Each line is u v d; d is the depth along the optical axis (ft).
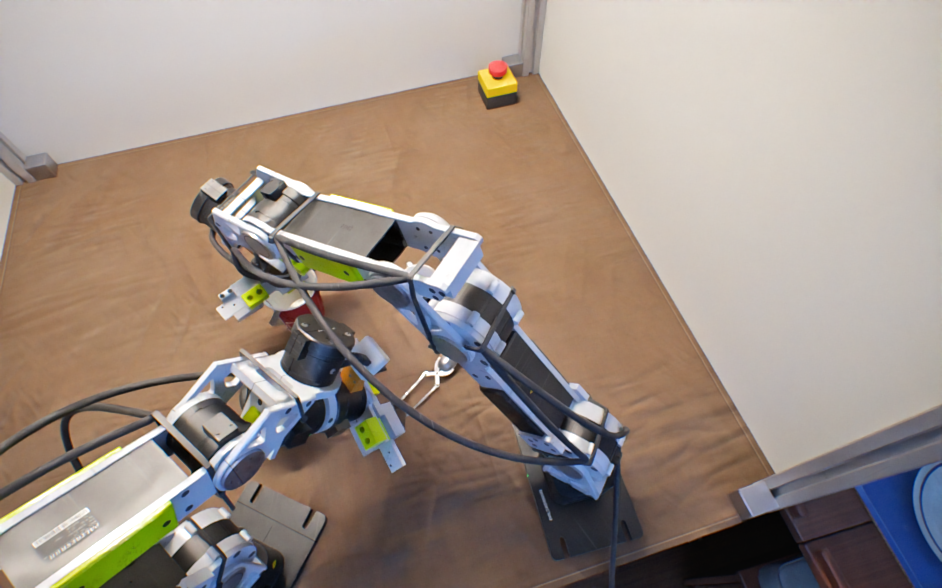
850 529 2.518
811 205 1.804
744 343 2.365
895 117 1.449
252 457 1.442
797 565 3.219
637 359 2.703
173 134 3.603
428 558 2.248
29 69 2.998
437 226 1.513
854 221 1.658
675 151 2.492
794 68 1.725
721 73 2.058
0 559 1.126
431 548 2.268
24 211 3.325
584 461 1.794
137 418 2.601
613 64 2.836
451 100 3.782
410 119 3.688
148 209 3.310
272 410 1.423
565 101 3.578
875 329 1.687
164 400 2.647
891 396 1.694
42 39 2.891
